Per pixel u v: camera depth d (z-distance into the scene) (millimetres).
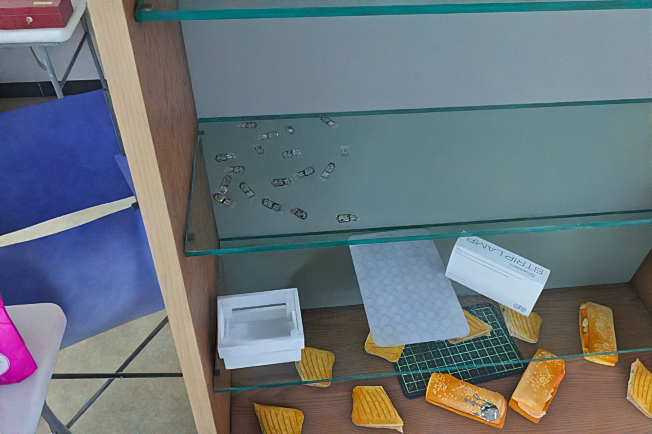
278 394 1347
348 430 1284
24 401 995
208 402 976
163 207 702
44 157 1654
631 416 1328
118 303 1608
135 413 1743
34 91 3111
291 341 992
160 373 1690
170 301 808
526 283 1093
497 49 1028
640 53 1073
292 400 1336
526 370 1381
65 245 1728
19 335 1052
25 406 988
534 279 1080
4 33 2109
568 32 1020
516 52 1037
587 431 1297
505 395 1361
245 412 1310
